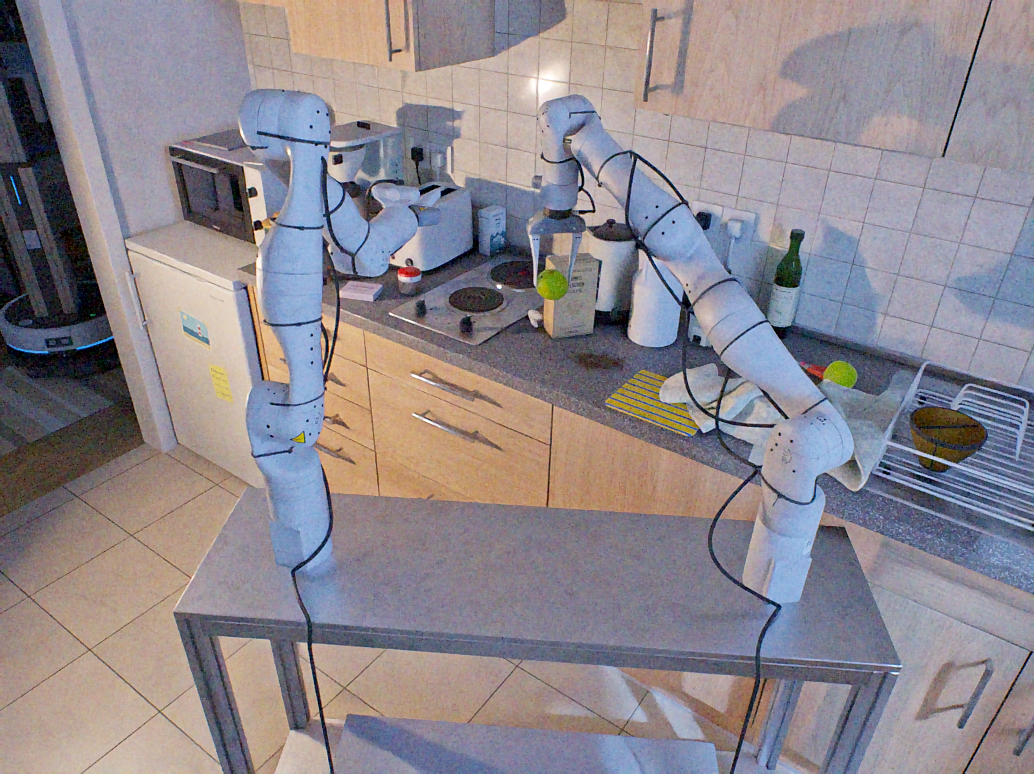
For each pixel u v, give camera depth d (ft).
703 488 5.287
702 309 4.059
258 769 6.186
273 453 3.905
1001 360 5.606
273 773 6.160
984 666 4.622
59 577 7.879
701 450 5.000
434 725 5.636
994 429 5.160
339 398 7.391
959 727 4.737
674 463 5.342
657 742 5.559
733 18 4.673
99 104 7.742
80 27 7.374
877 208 5.655
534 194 7.376
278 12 8.307
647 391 5.535
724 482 5.162
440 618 4.009
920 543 4.384
